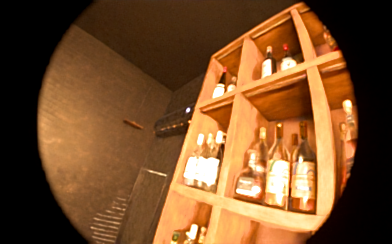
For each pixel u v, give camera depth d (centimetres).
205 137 97.4
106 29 183.0
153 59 218.8
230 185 55.0
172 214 72.3
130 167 211.8
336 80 47.8
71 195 154.4
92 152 181.7
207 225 85.6
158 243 64.2
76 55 181.7
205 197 56.8
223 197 50.8
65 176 154.6
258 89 66.8
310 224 28.2
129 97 228.2
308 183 37.1
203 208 86.3
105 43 208.7
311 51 50.2
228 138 63.5
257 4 116.8
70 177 158.3
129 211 196.4
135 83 238.4
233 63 120.2
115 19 165.8
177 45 184.5
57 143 154.8
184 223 75.9
